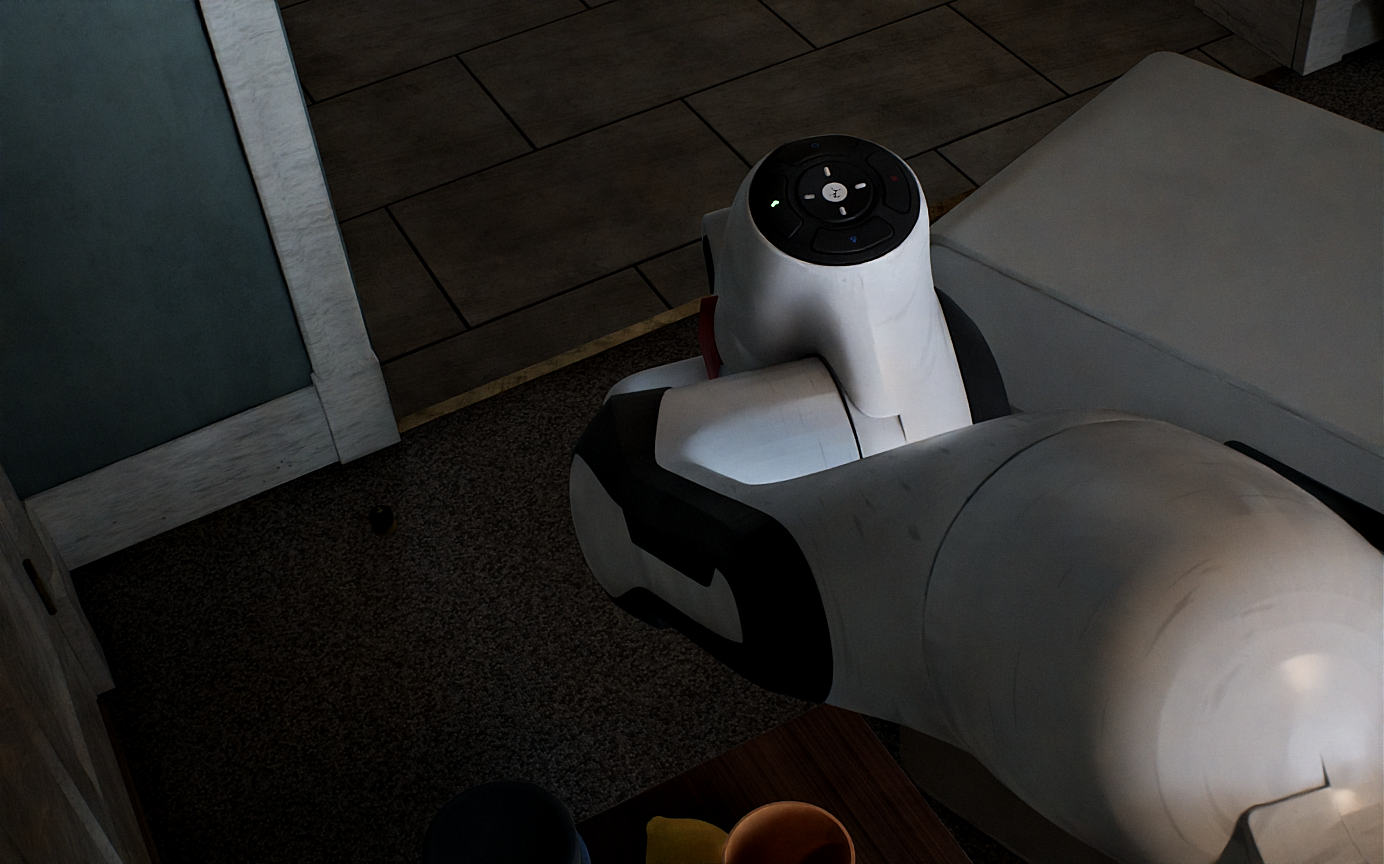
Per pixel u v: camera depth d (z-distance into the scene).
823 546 0.502
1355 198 1.445
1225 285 1.377
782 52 3.302
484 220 2.990
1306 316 1.342
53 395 2.289
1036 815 1.894
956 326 0.701
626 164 3.075
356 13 3.557
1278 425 1.295
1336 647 0.355
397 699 2.245
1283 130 1.524
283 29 2.121
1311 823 0.353
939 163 2.998
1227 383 1.310
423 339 2.771
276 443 2.504
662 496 0.599
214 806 2.145
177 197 2.195
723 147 3.088
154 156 2.143
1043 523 0.409
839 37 3.326
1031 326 1.437
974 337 0.707
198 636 2.352
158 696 2.281
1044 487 0.422
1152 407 1.386
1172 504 0.385
